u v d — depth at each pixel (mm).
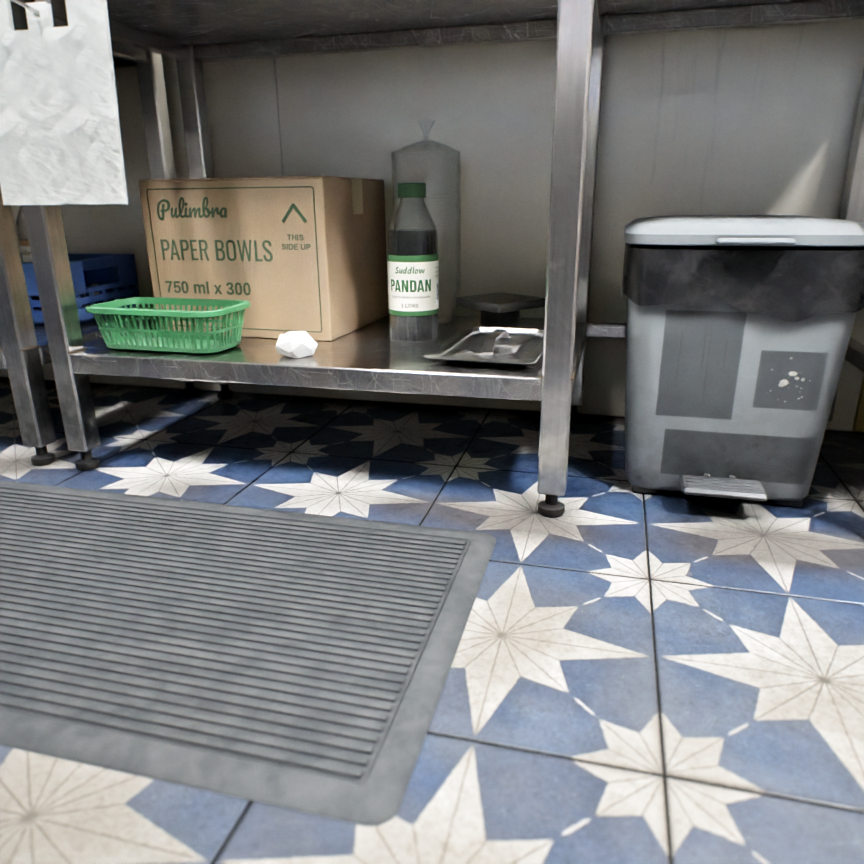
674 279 904
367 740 568
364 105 1343
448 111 1308
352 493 1055
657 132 1231
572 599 771
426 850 476
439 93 1302
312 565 839
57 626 727
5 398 1587
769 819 497
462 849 477
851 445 1234
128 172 1513
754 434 959
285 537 909
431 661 664
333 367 980
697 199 1248
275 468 1156
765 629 714
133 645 691
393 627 716
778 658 669
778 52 1150
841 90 1144
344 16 1139
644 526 941
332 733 575
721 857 469
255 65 1373
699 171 1233
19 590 795
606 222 1299
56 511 995
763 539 901
